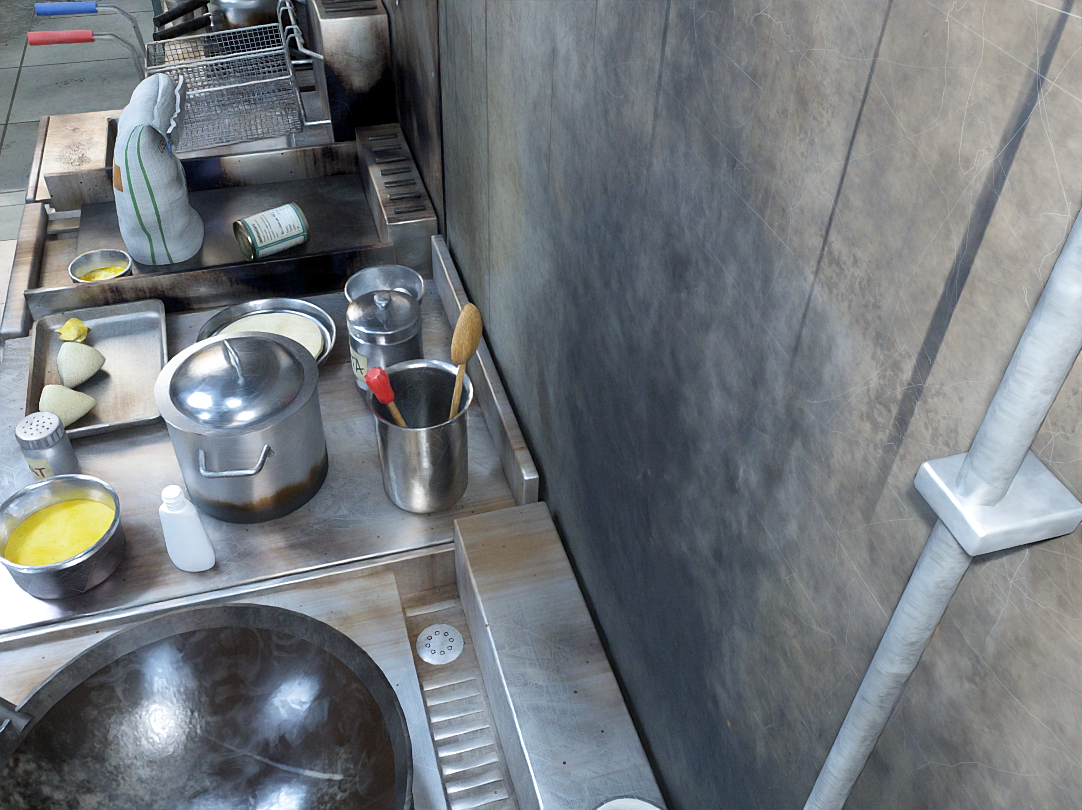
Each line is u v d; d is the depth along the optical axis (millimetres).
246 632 1031
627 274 818
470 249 1480
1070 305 305
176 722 1010
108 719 985
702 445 722
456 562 1234
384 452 1242
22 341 1548
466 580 1167
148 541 1251
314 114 2171
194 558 1198
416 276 1614
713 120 615
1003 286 390
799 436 575
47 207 3356
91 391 1462
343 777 962
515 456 1260
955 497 369
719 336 661
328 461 1366
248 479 1217
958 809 482
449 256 1599
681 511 788
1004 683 431
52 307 1564
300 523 1280
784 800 686
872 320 483
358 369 1433
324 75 1901
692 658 822
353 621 1168
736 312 629
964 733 466
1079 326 309
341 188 1931
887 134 446
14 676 1101
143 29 4552
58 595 1171
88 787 952
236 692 1027
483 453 1386
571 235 956
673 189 694
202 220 1830
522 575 1132
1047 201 361
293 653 1025
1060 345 314
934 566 395
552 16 897
